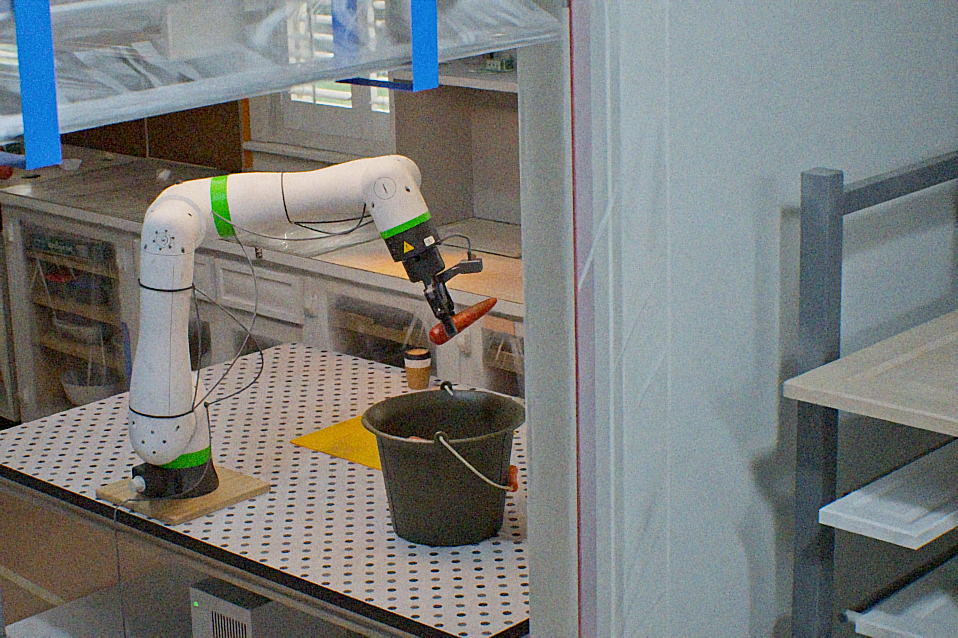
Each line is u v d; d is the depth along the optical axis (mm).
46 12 1620
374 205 3746
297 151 6124
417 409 3954
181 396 3836
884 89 2587
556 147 2250
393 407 3927
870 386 2233
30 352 6459
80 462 4349
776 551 2584
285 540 3854
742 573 2535
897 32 2588
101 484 4207
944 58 2685
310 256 5291
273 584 3752
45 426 4604
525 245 2327
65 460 4366
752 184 2406
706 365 2400
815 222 2314
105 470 4292
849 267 2595
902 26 2594
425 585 3609
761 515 2543
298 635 4352
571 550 2371
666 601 2393
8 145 6910
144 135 6760
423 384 4694
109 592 4846
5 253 6444
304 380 4866
